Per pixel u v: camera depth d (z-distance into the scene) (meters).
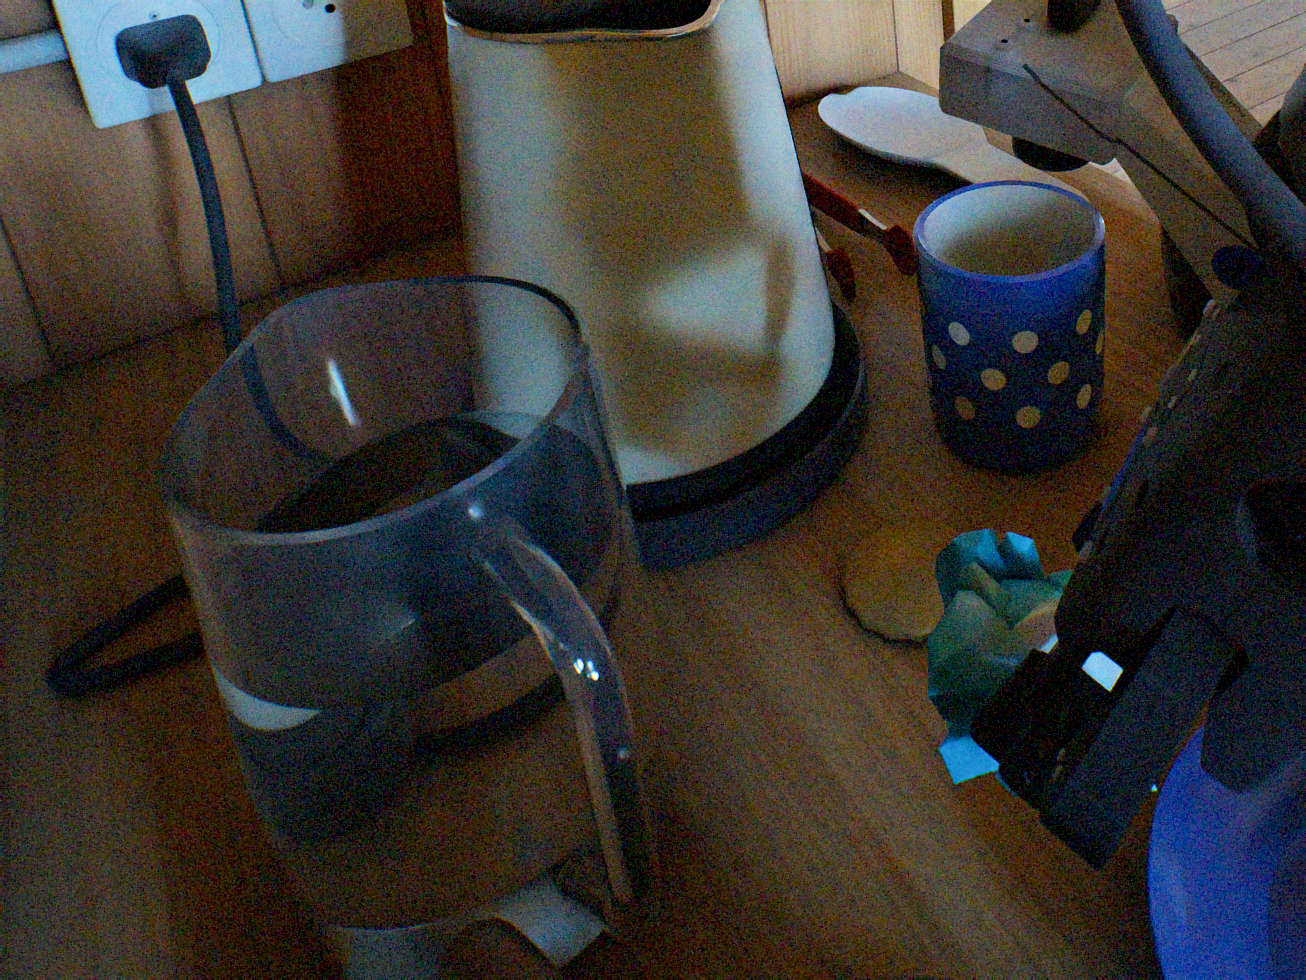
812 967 0.321
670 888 0.343
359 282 0.666
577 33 0.409
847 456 0.500
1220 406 0.192
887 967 0.319
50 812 0.379
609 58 0.411
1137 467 0.222
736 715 0.394
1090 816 0.203
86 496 0.517
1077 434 0.489
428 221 0.709
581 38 0.410
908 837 0.352
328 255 0.679
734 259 0.449
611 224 0.427
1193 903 0.314
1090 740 0.208
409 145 0.692
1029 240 0.531
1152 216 0.671
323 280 0.671
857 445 0.512
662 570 0.454
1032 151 0.234
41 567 0.479
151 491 0.517
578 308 0.435
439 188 0.708
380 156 0.683
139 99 0.564
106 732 0.405
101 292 0.614
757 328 0.461
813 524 0.471
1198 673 0.204
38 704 0.418
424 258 0.686
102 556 0.483
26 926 0.346
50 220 0.593
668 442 0.450
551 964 0.214
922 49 0.909
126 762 0.394
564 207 0.426
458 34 0.432
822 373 0.501
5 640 0.446
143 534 0.493
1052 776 0.219
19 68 0.556
